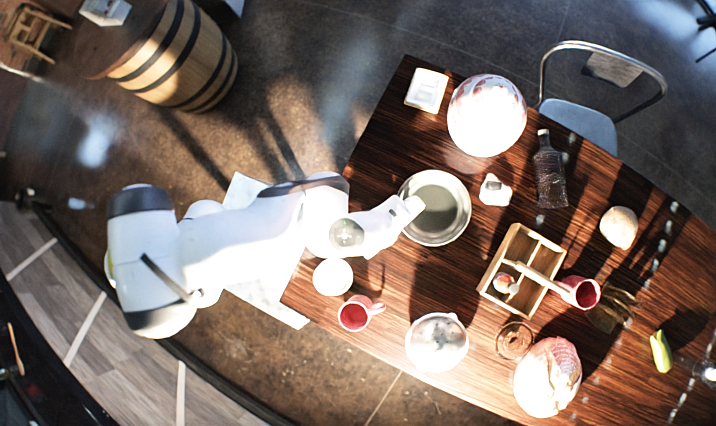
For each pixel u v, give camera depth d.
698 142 1.451
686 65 1.462
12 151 2.745
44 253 2.025
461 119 0.702
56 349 1.345
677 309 0.737
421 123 0.922
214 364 2.018
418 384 1.769
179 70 1.516
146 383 1.608
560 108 1.097
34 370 1.063
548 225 0.844
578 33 1.647
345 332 0.940
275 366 1.934
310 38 1.976
